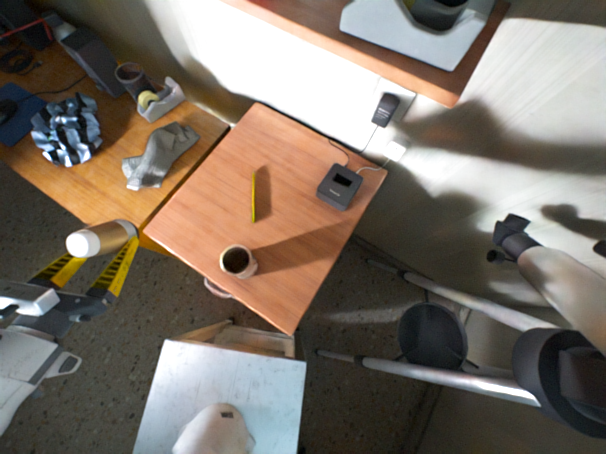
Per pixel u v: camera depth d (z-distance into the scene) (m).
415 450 1.040
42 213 1.447
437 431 1.002
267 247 0.642
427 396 1.148
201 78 0.904
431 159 0.616
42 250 1.377
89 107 0.800
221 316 1.276
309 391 1.173
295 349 0.760
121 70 0.747
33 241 1.393
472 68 0.285
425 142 0.583
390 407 1.155
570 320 0.345
